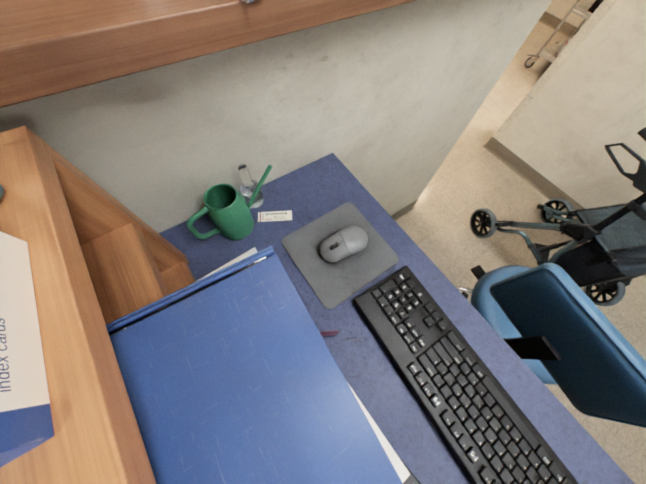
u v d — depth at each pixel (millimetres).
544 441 393
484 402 405
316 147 602
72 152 320
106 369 150
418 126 831
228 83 367
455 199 1770
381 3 329
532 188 1876
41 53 194
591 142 1501
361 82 523
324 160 640
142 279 303
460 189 1816
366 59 484
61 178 247
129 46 220
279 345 202
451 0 495
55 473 121
